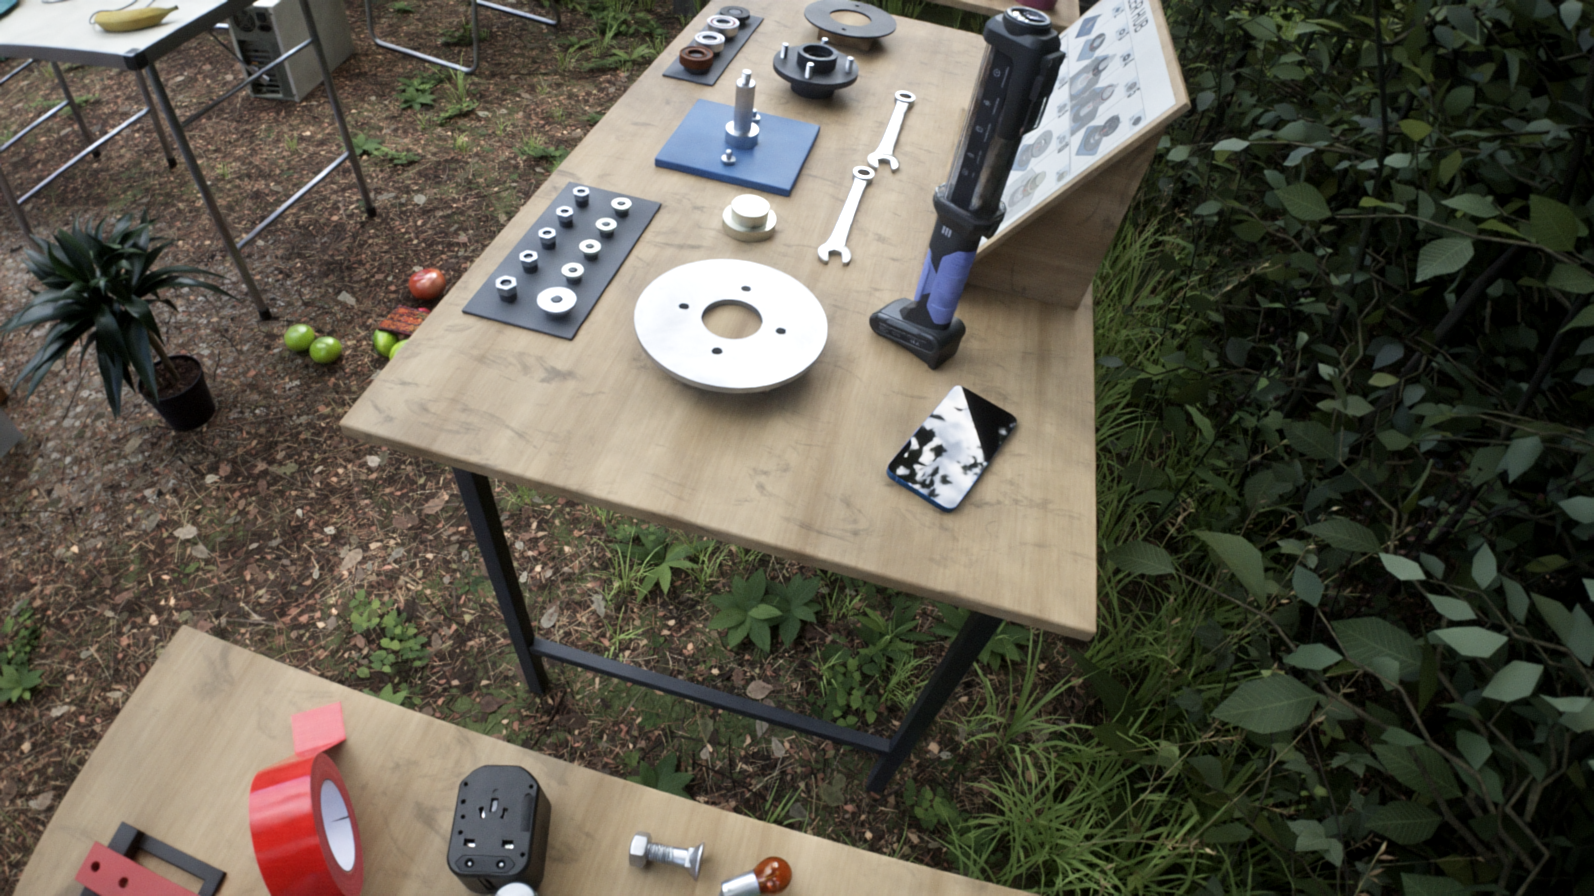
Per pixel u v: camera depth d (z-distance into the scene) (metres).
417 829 0.487
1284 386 1.250
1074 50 0.972
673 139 1.038
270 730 0.513
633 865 0.482
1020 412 0.797
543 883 0.477
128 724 0.498
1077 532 0.706
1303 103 1.661
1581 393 0.848
